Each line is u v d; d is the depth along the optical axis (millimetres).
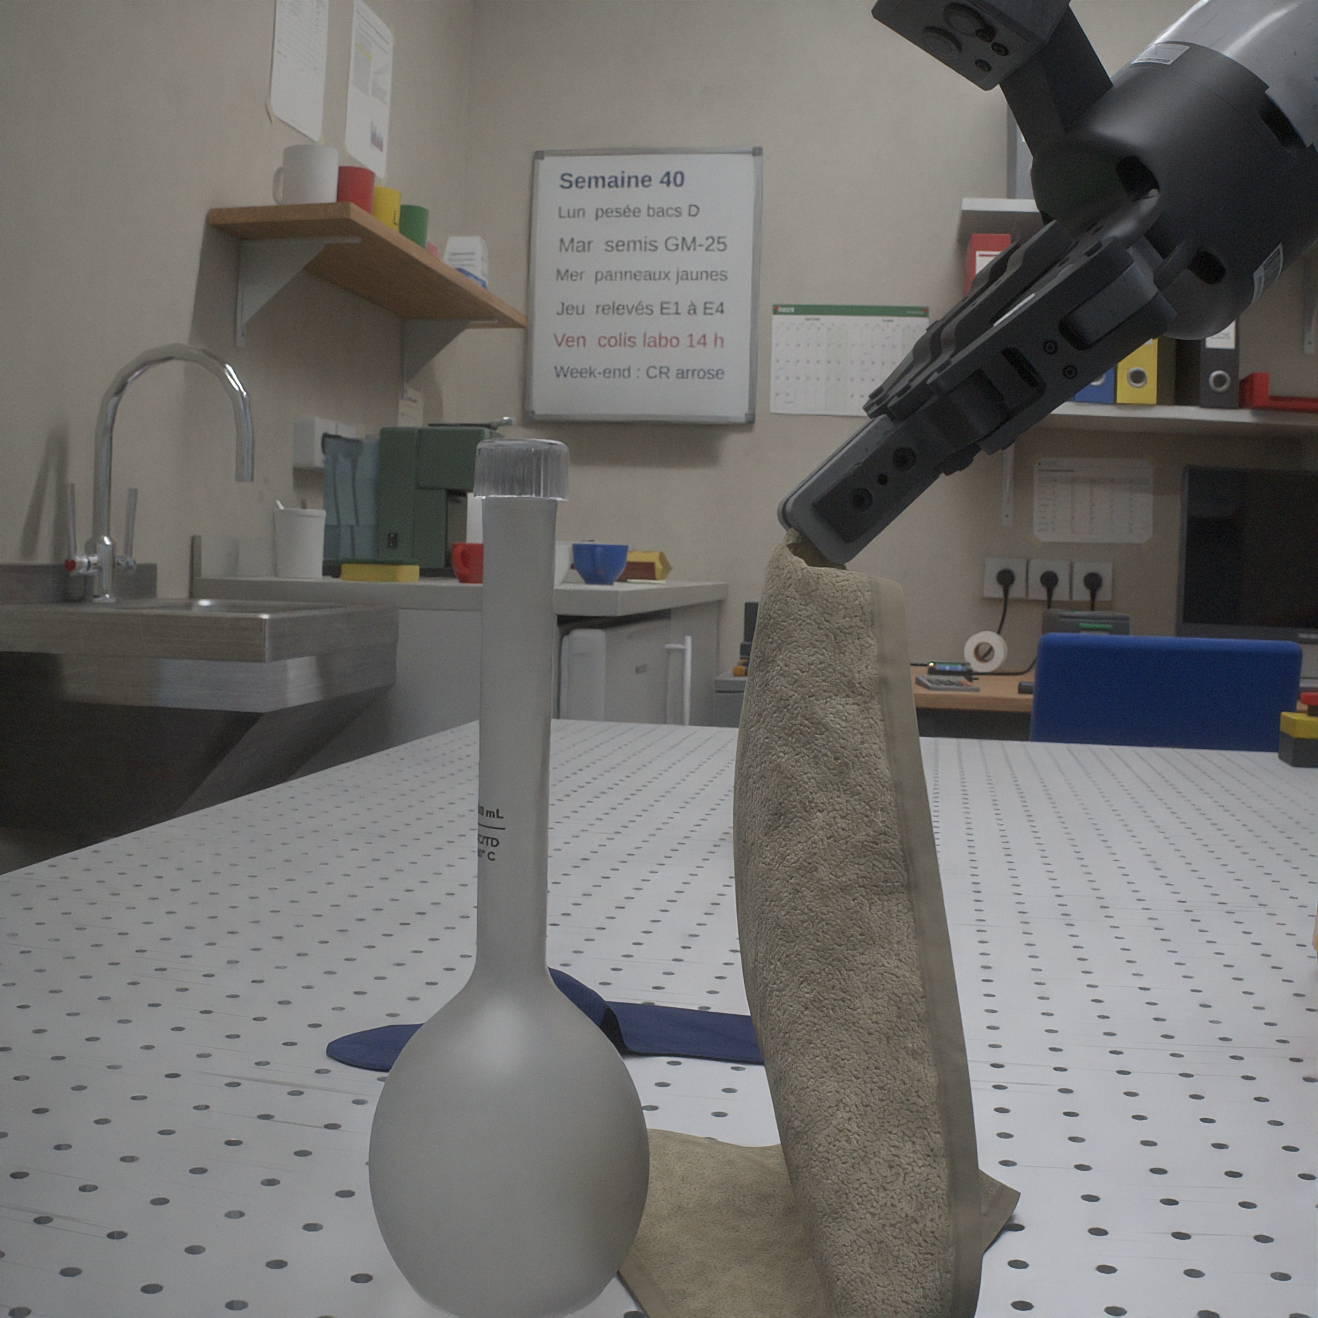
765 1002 372
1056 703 2038
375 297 2595
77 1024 577
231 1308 362
